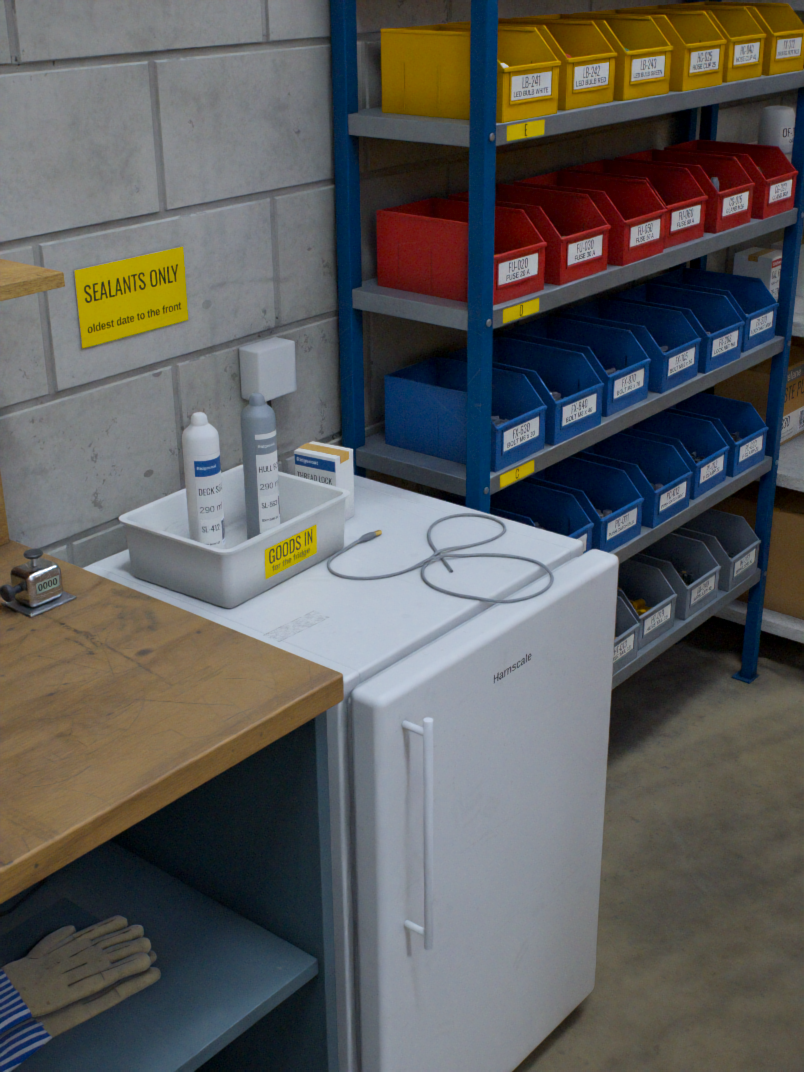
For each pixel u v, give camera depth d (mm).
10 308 1856
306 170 2225
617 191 2579
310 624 1833
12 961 1722
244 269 2172
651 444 2916
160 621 1689
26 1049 1578
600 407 2519
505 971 2079
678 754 3107
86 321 1956
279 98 2142
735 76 2633
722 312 2913
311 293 2305
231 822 1749
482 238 2112
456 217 2370
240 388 2231
